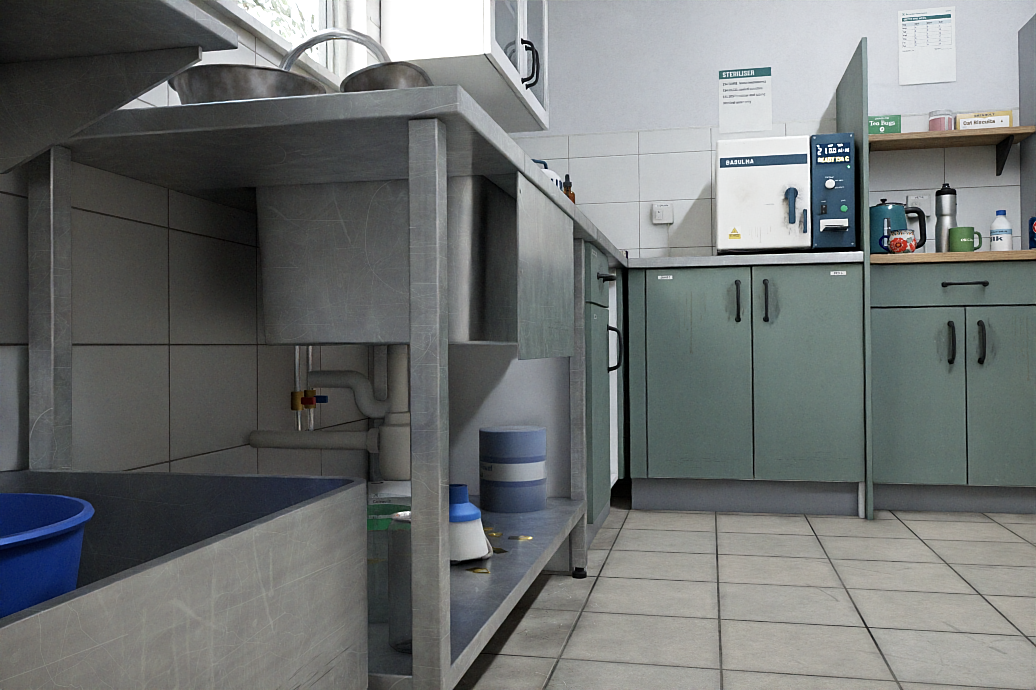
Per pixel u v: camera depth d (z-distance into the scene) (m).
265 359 1.836
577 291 2.240
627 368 3.735
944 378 3.023
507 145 1.270
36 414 1.159
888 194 3.520
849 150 2.994
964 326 3.011
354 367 2.295
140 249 1.436
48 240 1.157
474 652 1.178
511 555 1.648
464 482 2.370
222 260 1.677
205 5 1.630
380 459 1.688
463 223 1.421
